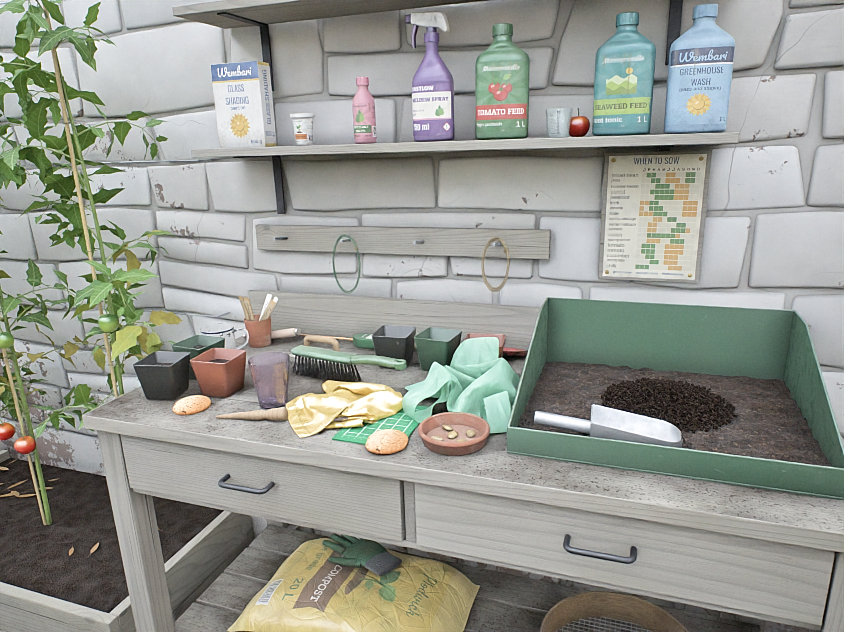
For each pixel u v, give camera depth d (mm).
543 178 1442
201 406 1260
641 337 1352
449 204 1537
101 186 1898
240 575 1698
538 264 1513
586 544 972
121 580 1697
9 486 2185
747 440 1030
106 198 1664
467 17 1402
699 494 916
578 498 933
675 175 1334
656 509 896
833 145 1238
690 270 1377
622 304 1346
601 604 1493
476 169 1493
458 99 1458
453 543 1058
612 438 993
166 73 1703
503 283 1464
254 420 1210
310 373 1451
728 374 1312
